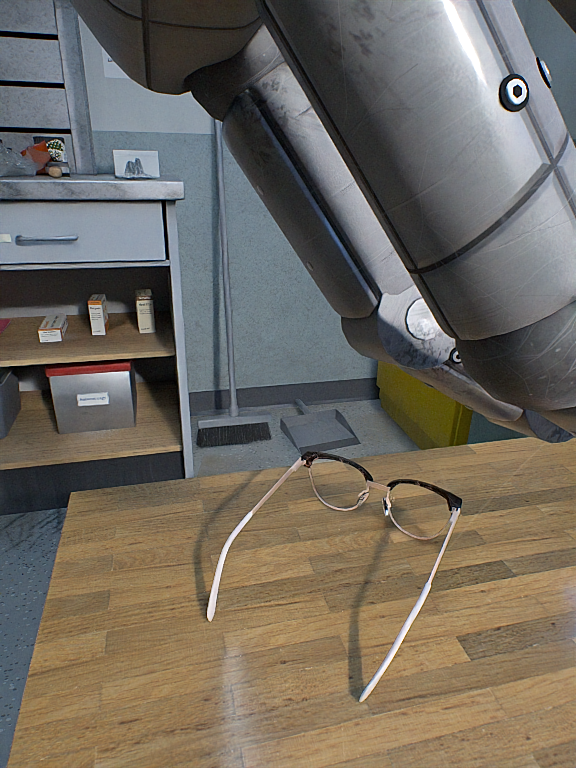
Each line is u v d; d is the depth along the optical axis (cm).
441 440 169.7
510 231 5.6
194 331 198.1
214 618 31.4
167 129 169.1
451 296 6.3
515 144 5.3
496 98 5.2
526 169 5.4
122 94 162.4
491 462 48.7
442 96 5.2
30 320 173.5
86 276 177.2
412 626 31.1
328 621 31.4
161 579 34.3
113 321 174.1
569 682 27.9
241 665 28.5
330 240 9.7
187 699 26.7
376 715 26.1
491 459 49.2
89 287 178.9
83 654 29.0
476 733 25.3
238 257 191.0
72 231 118.3
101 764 23.7
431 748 24.6
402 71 5.1
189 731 25.2
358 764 23.9
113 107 163.2
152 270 181.7
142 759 24.0
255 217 186.8
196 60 8.5
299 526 39.6
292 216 9.8
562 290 5.8
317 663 28.7
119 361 155.4
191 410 210.3
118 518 40.1
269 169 9.4
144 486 44.1
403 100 5.3
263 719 25.8
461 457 49.4
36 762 23.8
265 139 9.2
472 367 7.1
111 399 157.6
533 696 27.1
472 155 5.3
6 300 174.2
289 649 29.5
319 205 9.5
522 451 50.6
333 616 31.7
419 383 181.5
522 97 5.2
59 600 32.5
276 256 194.3
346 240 9.7
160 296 185.9
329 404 223.0
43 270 173.2
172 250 127.1
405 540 38.3
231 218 185.0
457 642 30.1
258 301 199.5
